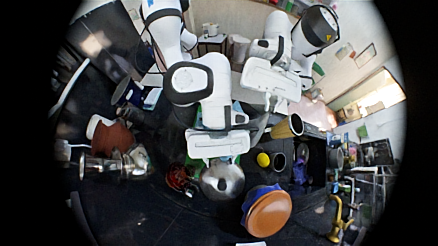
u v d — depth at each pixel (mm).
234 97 656
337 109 1374
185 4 132
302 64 320
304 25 75
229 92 195
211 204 248
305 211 184
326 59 701
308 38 88
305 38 96
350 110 863
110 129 147
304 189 314
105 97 193
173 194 244
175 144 334
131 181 128
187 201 241
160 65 1706
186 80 125
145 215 89
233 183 265
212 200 246
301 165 468
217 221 203
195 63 134
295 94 175
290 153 342
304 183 415
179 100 132
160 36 116
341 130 895
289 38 130
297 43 126
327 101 1468
